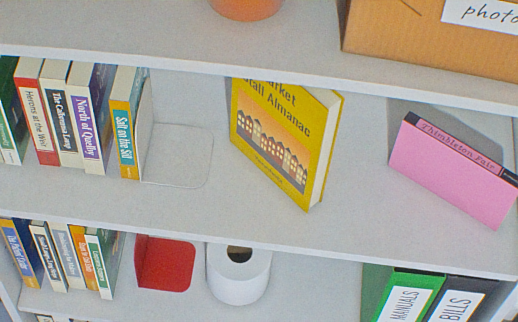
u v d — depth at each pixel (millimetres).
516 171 1156
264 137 1090
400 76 792
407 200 1137
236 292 1401
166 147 1177
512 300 1135
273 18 827
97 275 1376
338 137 1185
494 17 713
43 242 1299
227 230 1118
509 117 1203
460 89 785
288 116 1003
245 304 1450
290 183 1112
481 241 1106
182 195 1143
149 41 814
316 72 794
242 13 808
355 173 1157
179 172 1158
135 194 1144
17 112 1113
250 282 1372
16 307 1455
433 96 789
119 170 1163
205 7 834
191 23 824
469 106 792
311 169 1040
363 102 1214
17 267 1433
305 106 956
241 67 799
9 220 1250
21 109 1129
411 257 1097
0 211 1142
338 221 1122
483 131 1190
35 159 1173
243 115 1099
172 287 1467
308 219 1124
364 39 782
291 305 1451
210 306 1452
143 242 1455
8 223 1259
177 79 1235
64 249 1336
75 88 990
